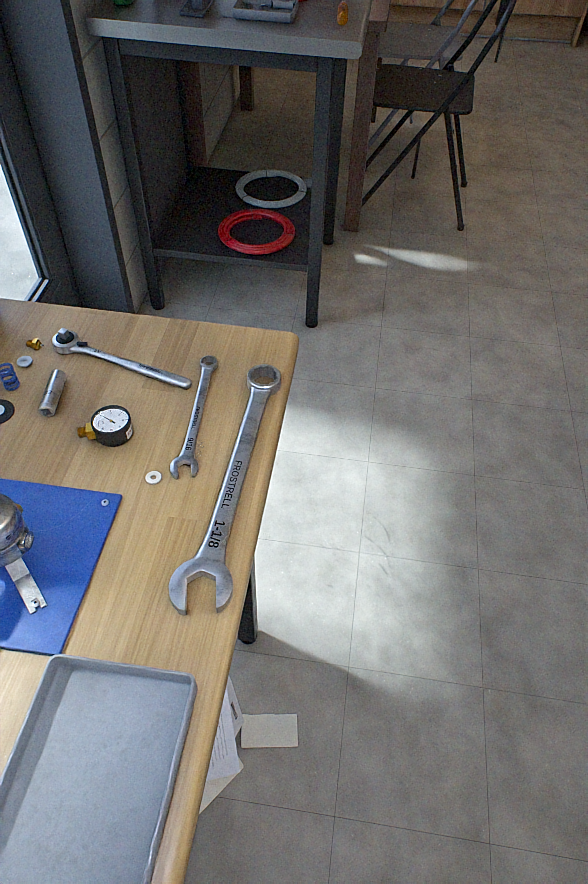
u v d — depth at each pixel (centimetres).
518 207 282.7
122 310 220.2
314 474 187.6
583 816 134.0
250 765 138.2
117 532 68.7
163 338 88.3
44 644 60.2
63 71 164.3
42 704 56.7
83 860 50.0
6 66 162.6
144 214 204.2
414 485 186.1
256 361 85.9
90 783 53.3
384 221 273.2
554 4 384.9
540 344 226.2
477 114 339.1
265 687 148.5
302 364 216.7
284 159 304.2
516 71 374.9
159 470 74.0
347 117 333.3
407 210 279.0
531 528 177.9
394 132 283.0
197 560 65.4
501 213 279.3
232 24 162.2
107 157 190.1
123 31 163.2
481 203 284.1
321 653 153.9
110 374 83.6
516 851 129.8
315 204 193.5
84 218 195.3
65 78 165.5
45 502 70.1
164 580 65.3
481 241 265.5
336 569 168.2
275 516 178.1
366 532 175.6
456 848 129.7
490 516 180.0
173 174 229.6
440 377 214.5
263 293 240.3
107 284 212.8
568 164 307.7
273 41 160.0
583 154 314.2
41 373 83.4
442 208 280.7
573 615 162.0
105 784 53.3
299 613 160.2
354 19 166.7
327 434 197.4
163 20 162.5
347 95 349.7
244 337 88.9
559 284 248.4
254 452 76.1
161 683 58.4
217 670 59.8
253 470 74.4
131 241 216.9
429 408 205.5
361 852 128.8
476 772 138.6
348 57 160.2
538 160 309.5
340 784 136.3
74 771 53.8
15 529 61.0
